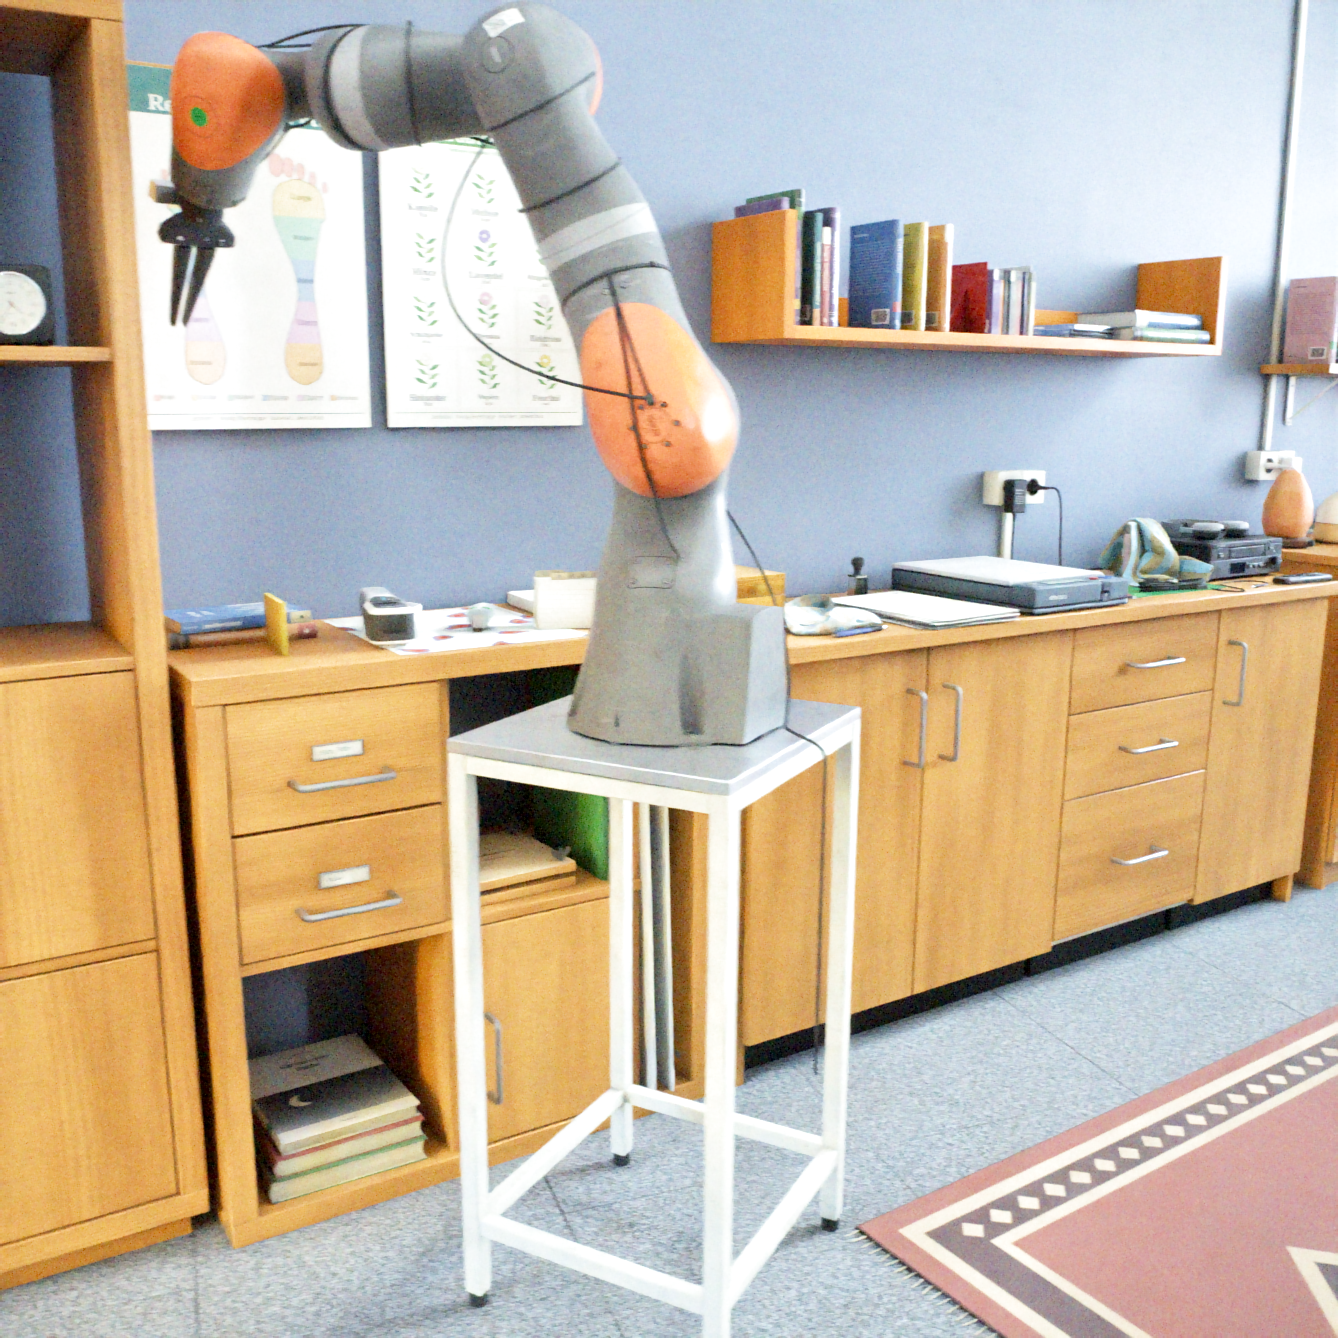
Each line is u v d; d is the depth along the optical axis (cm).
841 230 252.2
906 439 270.2
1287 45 313.9
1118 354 284.3
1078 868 259.2
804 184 245.8
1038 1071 228.8
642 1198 191.9
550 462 227.7
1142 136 292.2
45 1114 166.7
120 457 158.0
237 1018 173.8
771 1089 222.7
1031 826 249.4
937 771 233.2
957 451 278.4
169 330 188.9
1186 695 268.5
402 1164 193.4
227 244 171.7
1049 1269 175.1
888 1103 218.3
